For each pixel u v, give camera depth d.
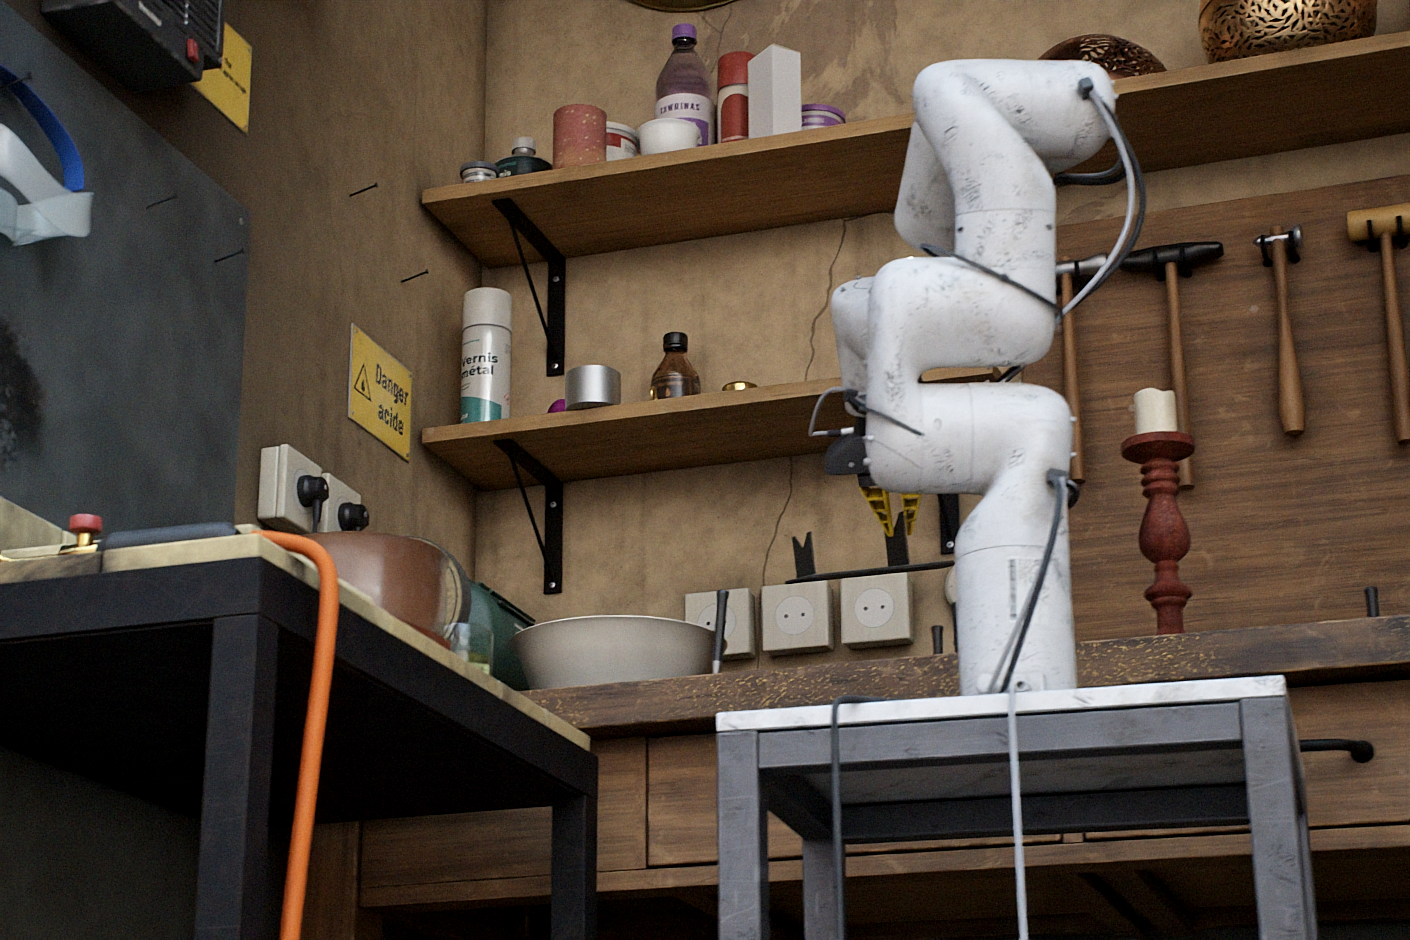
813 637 3.023
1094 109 2.162
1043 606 2.042
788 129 3.080
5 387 2.245
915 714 1.912
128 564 1.842
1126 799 2.146
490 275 3.371
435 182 3.256
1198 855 2.284
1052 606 2.046
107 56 2.453
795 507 3.121
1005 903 2.693
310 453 2.817
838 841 1.859
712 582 3.126
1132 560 2.940
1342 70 2.863
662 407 2.999
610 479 3.217
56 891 2.240
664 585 3.146
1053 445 2.087
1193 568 2.914
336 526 2.782
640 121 3.369
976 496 3.047
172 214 2.571
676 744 2.477
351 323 2.958
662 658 2.532
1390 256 2.919
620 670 2.520
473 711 2.143
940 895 2.646
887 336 2.093
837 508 3.102
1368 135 3.016
